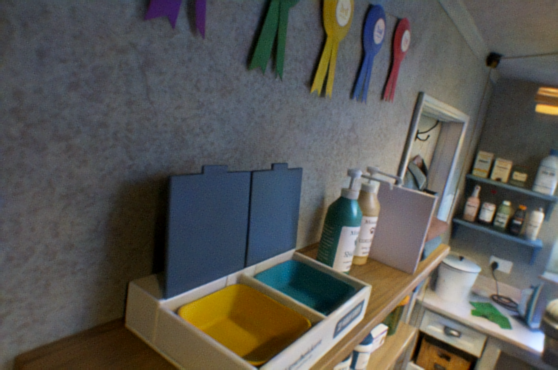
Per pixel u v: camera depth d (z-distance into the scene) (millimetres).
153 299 447
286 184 622
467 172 2612
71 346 433
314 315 496
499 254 2633
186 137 516
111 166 439
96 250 454
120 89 421
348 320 554
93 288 465
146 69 439
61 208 404
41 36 340
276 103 656
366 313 650
